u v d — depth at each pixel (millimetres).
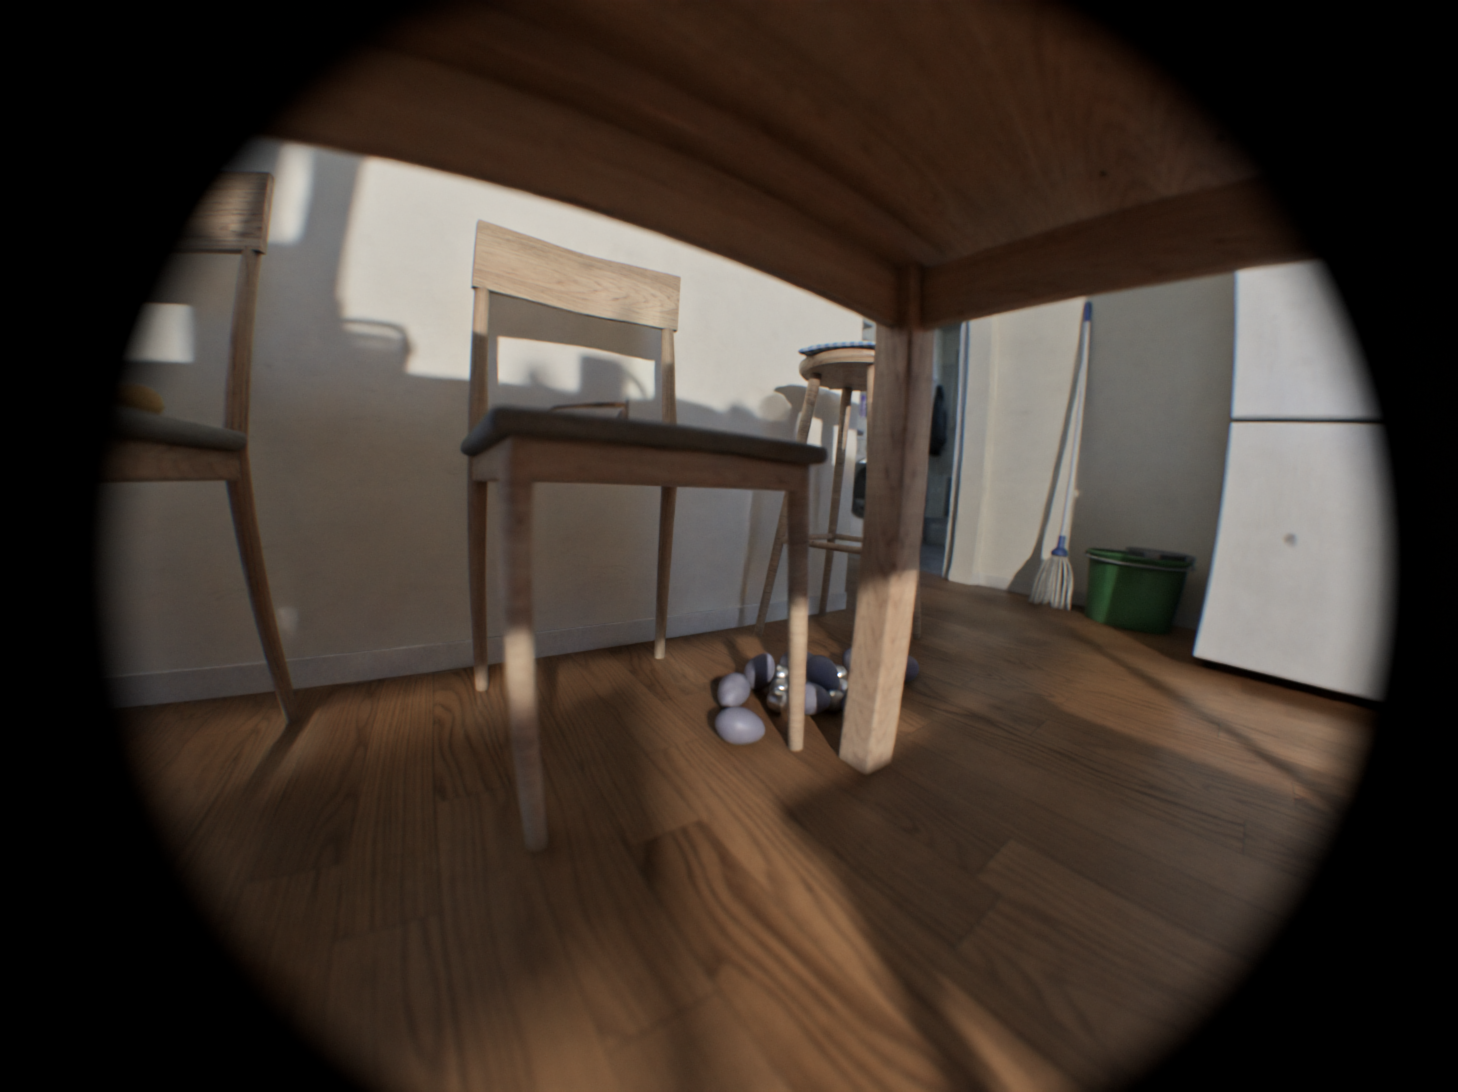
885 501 563
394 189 657
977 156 335
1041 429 1875
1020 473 1975
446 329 768
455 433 815
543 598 976
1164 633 1348
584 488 992
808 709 762
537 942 328
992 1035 257
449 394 796
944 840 477
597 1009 278
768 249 398
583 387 950
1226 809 475
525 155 264
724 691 780
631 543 1081
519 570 398
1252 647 881
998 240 465
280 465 644
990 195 387
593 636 1048
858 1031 270
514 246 685
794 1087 232
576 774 577
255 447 615
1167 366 1430
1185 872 386
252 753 496
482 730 657
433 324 753
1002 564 2079
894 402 540
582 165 288
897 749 680
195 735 502
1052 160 320
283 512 658
